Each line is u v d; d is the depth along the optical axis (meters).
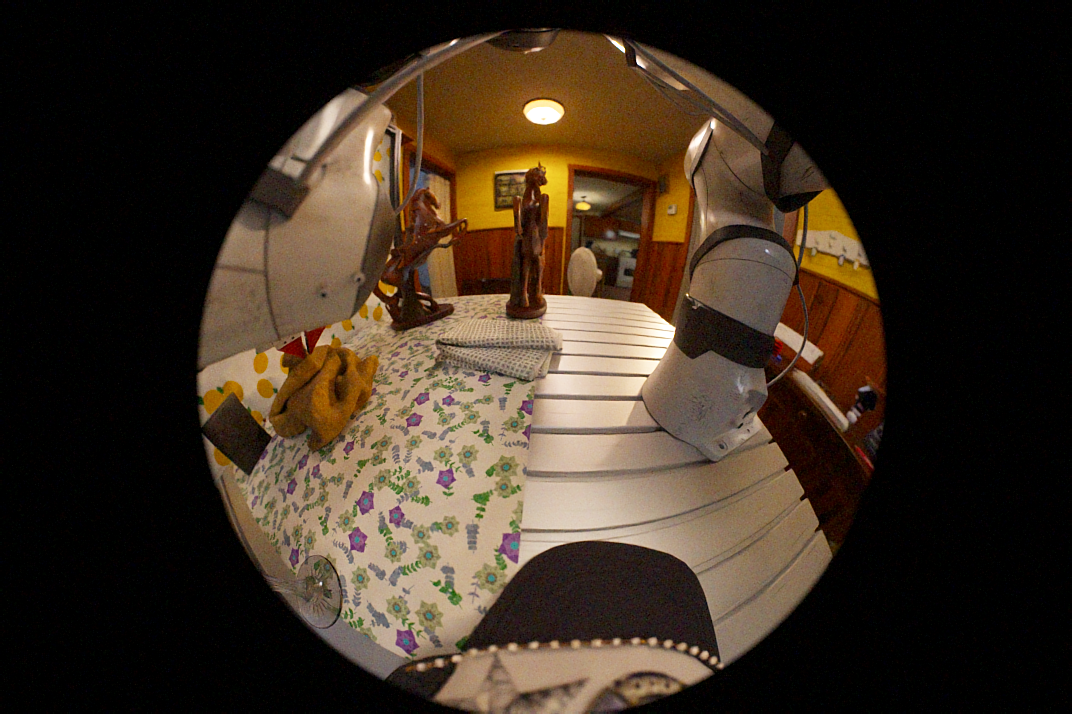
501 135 0.854
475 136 0.810
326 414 0.140
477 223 1.576
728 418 0.134
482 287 1.969
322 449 0.130
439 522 0.110
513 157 1.135
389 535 0.090
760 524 0.075
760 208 0.068
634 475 0.162
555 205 1.468
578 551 0.092
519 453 0.171
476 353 0.271
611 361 0.306
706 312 0.130
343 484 0.110
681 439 0.177
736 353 0.116
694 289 0.146
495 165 1.184
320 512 0.076
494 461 0.162
